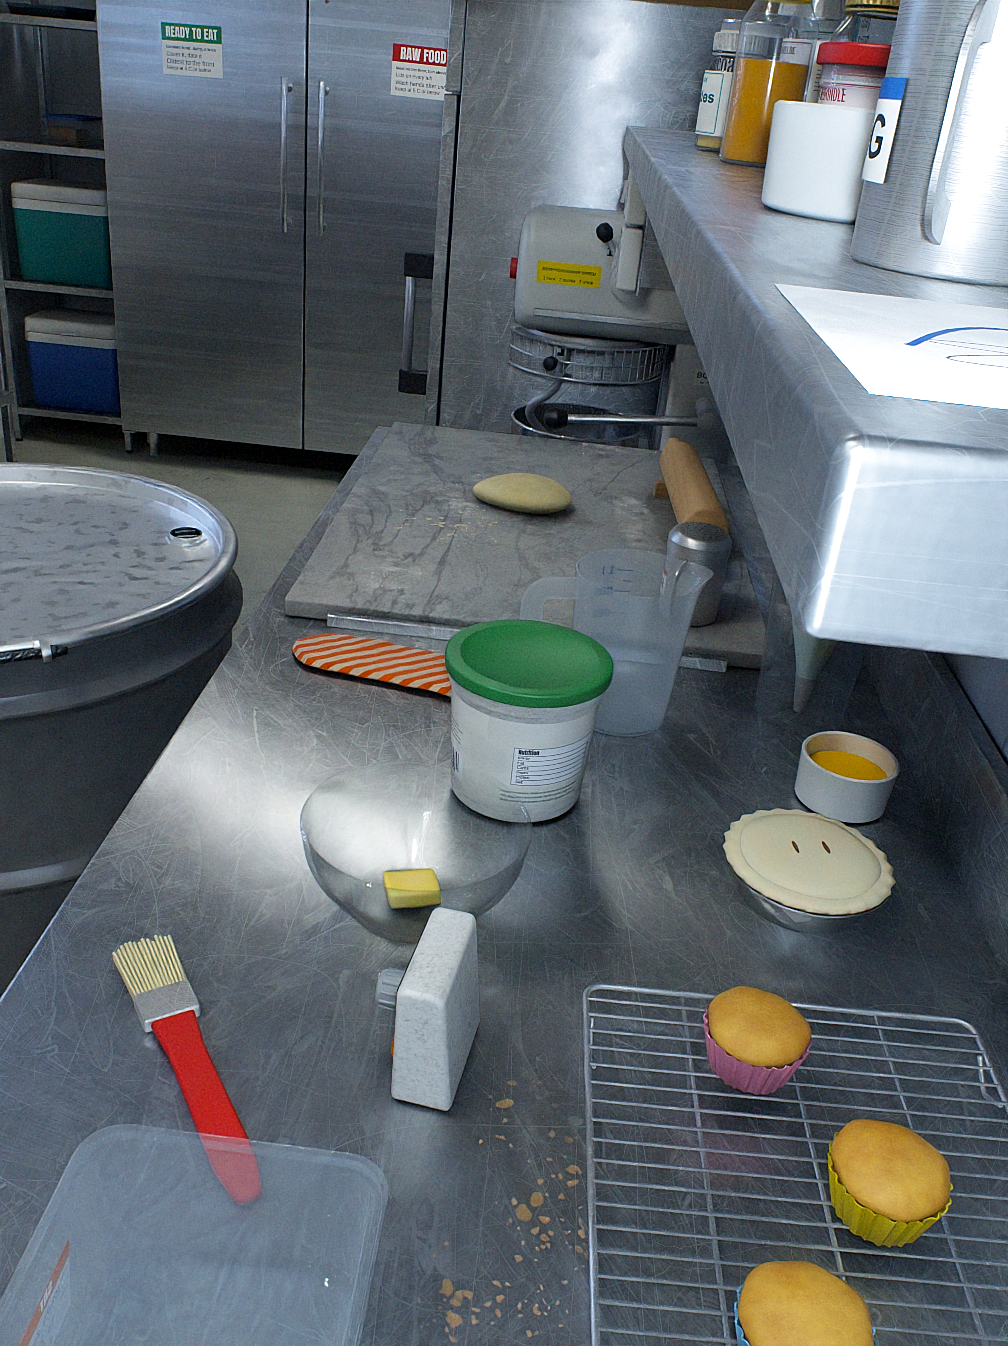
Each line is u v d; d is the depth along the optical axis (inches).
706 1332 22.21
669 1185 25.17
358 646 46.16
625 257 65.17
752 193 24.41
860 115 18.86
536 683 34.90
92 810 53.18
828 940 33.11
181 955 30.19
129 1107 25.72
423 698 43.70
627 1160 24.82
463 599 50.13
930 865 36.90
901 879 36.08
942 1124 27.37
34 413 174.70
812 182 19.74
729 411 11.42
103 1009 28.25
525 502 59.66
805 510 7.46
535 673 35.48
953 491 6.83
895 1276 22.87
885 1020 30.38
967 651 7.32
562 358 83.78
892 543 7.01
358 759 39.47
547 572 53.74
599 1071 27.93
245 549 146.60
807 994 31.01
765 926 33.42
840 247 16.23
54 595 53.97
